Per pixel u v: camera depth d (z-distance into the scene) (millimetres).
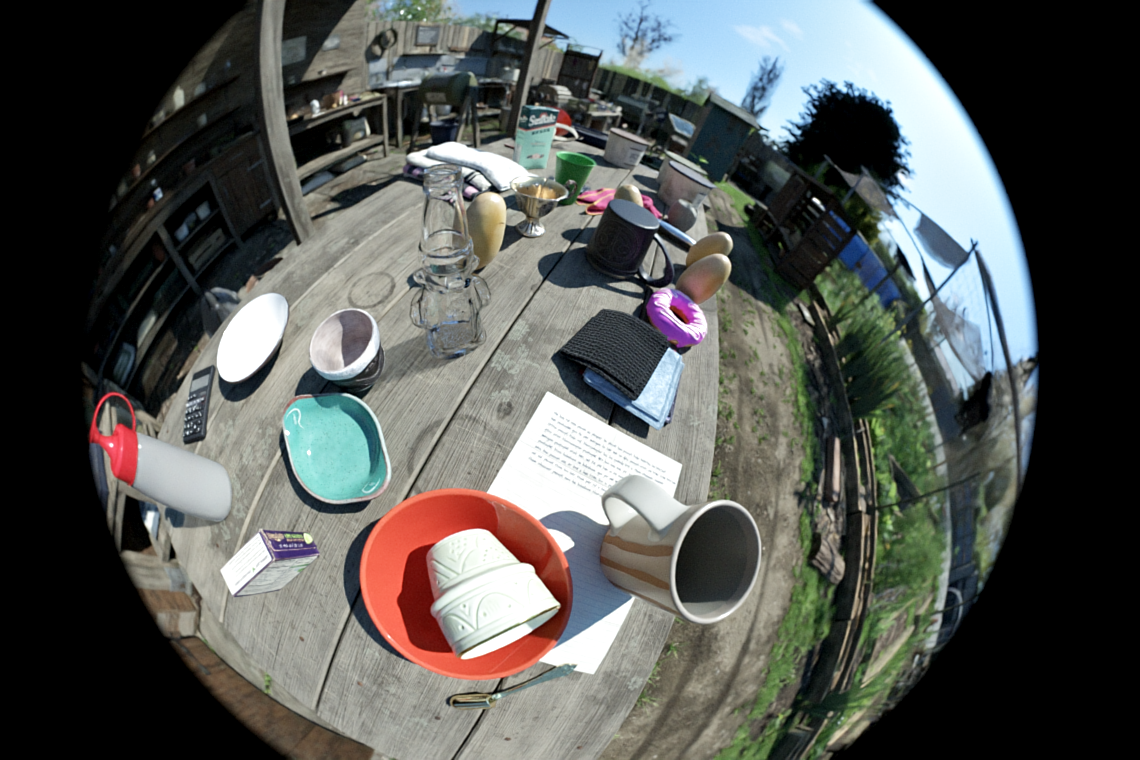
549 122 501
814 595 785
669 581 112
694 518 134
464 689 114
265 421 183
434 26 1432
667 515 152
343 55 902
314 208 1480
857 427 1524
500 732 86
